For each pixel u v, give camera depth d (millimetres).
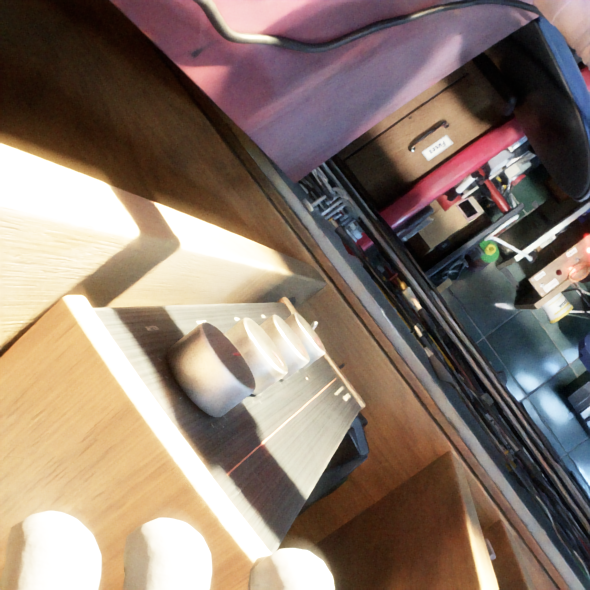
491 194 1835
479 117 1561
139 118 666
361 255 770
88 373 175
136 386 180
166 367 213
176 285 289
